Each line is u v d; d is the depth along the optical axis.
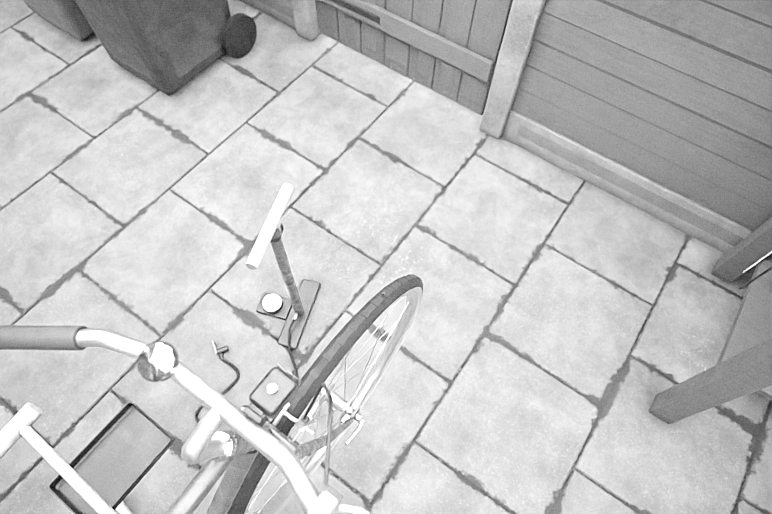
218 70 2.393
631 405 1.686
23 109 2.249
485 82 2.072
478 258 1.940
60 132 2.190
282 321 1.799
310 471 1.375
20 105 2.260
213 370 1.710
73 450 1.581
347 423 1.114
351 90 2.351
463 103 2.232
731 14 1.386
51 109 2.251
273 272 1.891
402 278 1.078
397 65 2.305
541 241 1.982
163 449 1.096
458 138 2.225
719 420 1.669
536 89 1.947
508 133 2.191
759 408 1.692
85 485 0.720
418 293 1.249
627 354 1.771
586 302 1.862
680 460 1.607
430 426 1.640
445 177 2.121
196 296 1.838
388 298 0.996
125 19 1.934
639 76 1.667
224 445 0.650
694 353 1.778
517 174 2.137
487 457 1.598
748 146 1.621
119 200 2.030
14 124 2.207
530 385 1.711
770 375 1.205
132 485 1.064
